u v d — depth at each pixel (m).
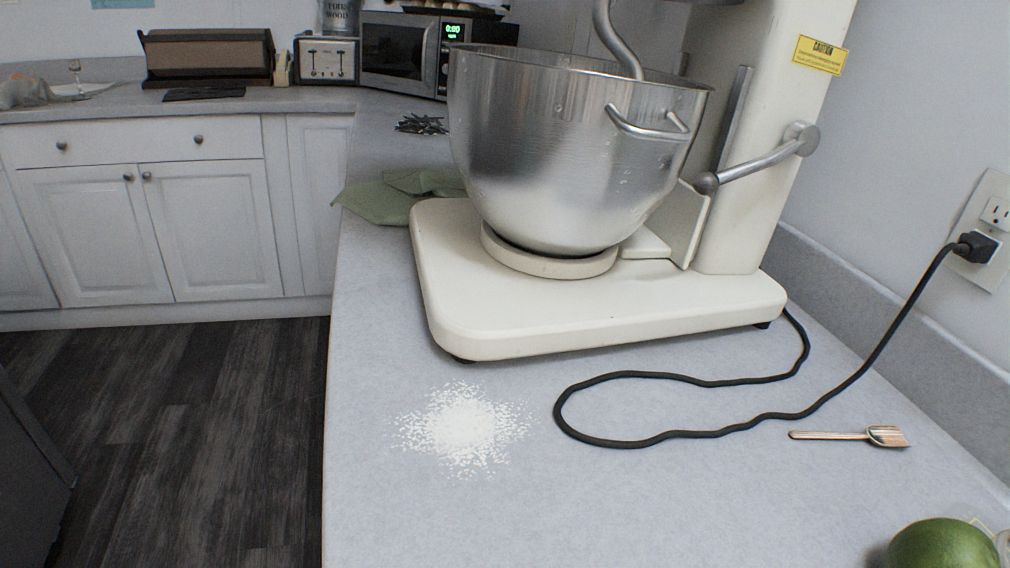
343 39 1.609
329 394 0.374
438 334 0.416
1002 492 0.338
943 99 0.399
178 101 1.283
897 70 0.444
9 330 1.455
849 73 0.504
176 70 1.480
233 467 1.208
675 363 0.472
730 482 0.344
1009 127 0.342
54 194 1.264
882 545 0.296
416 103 1.506
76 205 1.310
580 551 0.284
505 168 0.395
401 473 0.319
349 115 1.470
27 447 0.787
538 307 0.442
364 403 0.371
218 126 1.349
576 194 0.391
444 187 0.778
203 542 1.002
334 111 1.427
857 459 0.374
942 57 0.393
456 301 0.432
